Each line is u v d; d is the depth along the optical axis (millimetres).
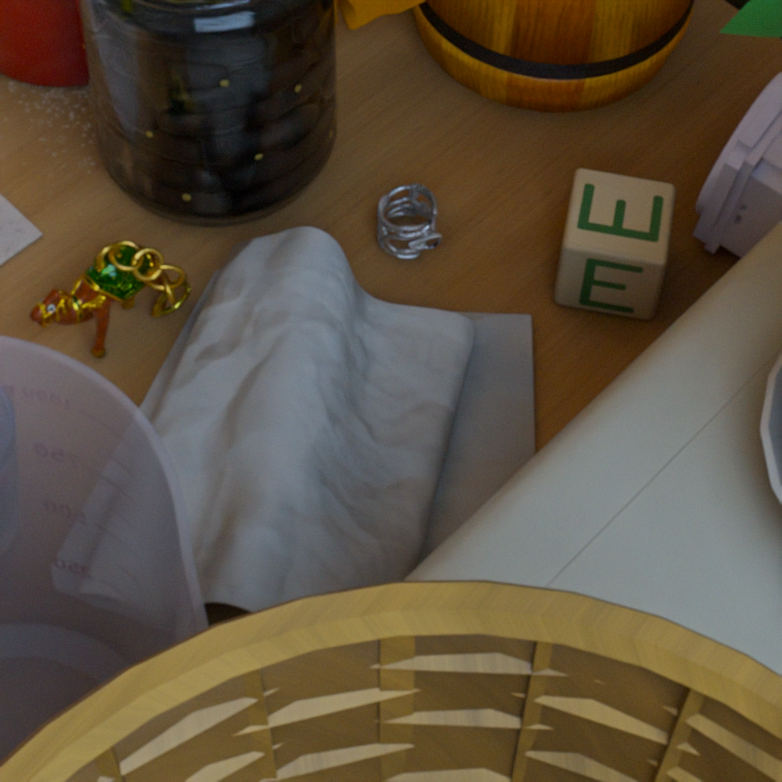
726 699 340
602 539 460
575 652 351
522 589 348
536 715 363
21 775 319
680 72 715
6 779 318
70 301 588
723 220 640
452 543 462
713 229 647
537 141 687
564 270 621
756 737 344
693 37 728
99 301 594
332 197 664
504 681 359
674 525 464
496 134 688
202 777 353
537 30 659
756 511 468
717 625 446
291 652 341
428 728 367
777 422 466
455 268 646
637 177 679
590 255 612
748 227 636
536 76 676
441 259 648
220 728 349
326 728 362
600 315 637
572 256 614
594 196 626
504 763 373
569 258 615
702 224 646
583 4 649
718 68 718
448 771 374
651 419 484
